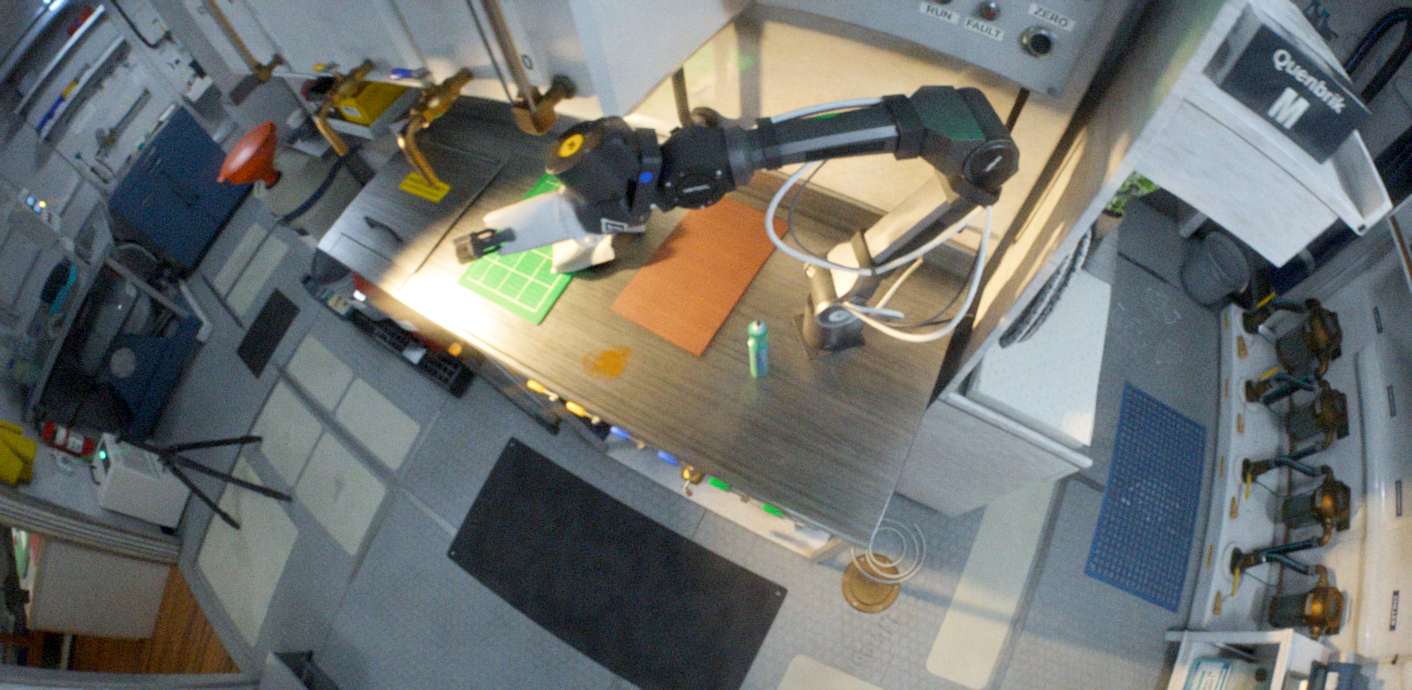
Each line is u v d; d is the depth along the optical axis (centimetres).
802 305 79.1
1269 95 22.9
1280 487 141.8
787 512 68.1
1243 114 24.6
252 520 141.7
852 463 70.1
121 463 102.5
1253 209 29.4
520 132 95.6
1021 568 145.2
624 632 137.6
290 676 103.6
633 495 153.1
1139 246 194.9
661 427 71.7
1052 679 131.8
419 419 160.6
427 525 146.9
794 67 60.7
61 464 76.8
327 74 51.8
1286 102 22.3
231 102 107.1
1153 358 173.5
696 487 149.5
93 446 101.4
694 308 78.3
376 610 134.7
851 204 78.4
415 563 141.8
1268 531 136.5
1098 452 159.2
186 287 184.5
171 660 111.3
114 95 95.6
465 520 147.9
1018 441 85.9
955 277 81.7
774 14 54.0
